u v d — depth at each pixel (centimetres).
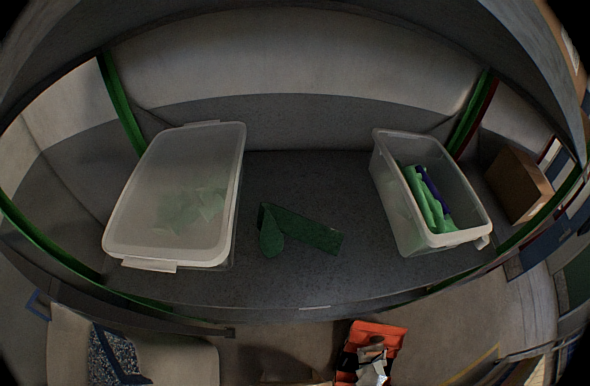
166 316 119.9
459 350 93.7
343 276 41.0
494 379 46.6
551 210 18.5
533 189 34.7
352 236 47.2
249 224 48.9
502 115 48.8
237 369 101.8
